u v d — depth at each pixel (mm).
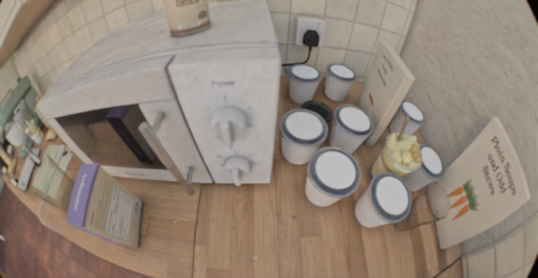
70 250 764
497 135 129
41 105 149
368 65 571
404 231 286
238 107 200
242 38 185
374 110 400
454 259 205
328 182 275
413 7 359
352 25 460
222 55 162
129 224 257
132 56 177
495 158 133
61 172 341
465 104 267
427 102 423
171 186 357
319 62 576
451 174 259
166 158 204
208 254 277
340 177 280
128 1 346
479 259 132
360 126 352
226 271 259
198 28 201
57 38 321
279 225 315
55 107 163
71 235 236
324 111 463
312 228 310
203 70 161
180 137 237
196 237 295
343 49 531
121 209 245
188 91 179
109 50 215
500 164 118
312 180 279
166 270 247
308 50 542
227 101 192
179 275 245
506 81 110
